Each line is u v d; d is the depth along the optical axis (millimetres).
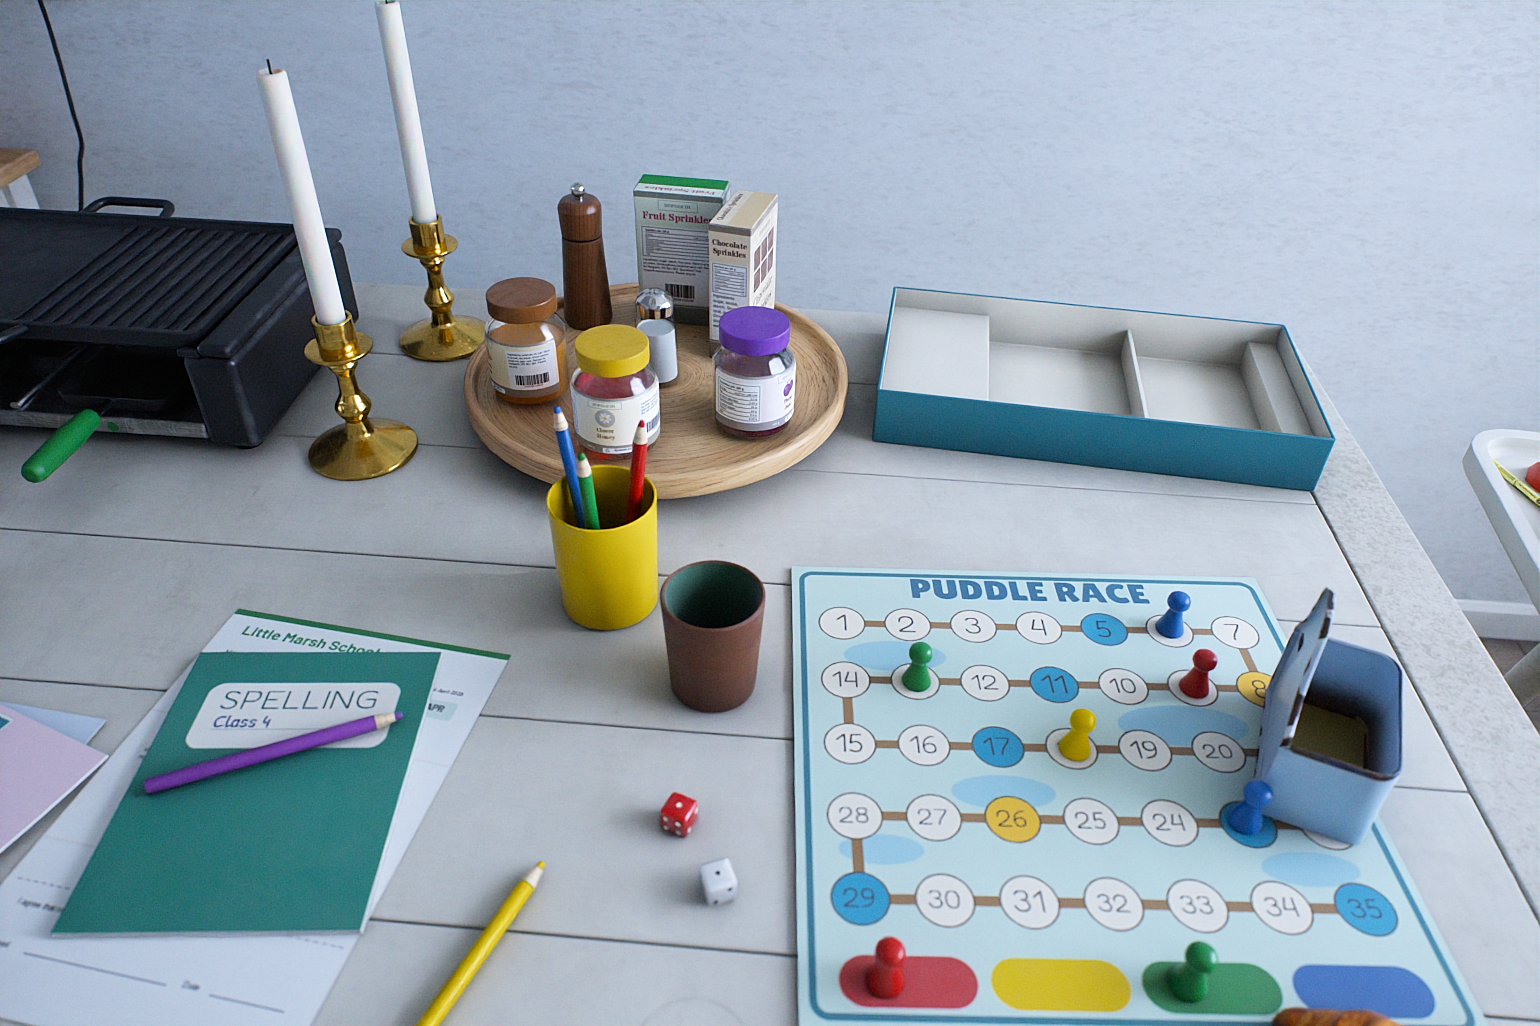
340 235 1050
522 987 570
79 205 1451
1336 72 1363
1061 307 1086
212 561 828
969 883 621
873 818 655
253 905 596
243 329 891
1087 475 947
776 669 754
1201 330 1076
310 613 786
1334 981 580
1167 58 1368
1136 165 1453
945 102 1422
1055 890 619
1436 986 580
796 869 627
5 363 967
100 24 1445
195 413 933
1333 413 1037
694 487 868
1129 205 1488
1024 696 736
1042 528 886
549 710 720
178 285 953
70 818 643
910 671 734
